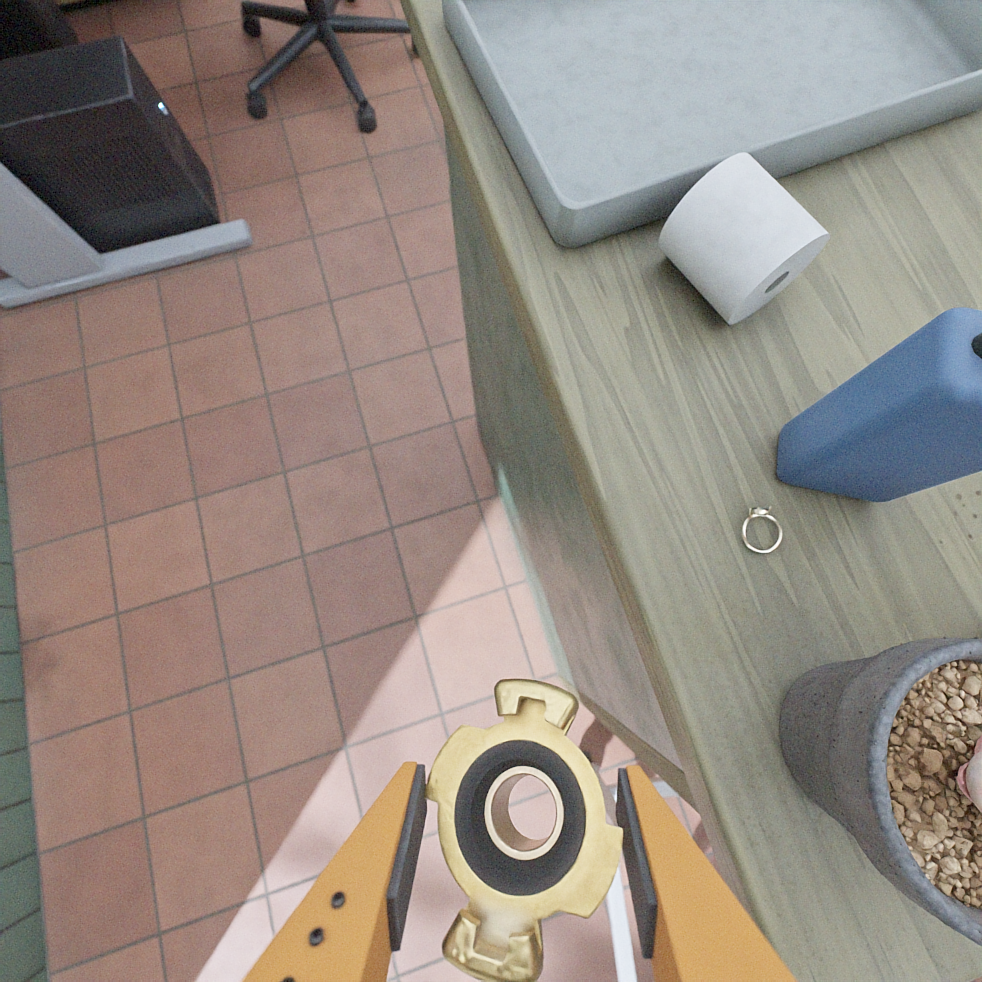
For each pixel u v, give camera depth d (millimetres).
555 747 130
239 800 1053
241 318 1330
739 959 88
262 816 1047
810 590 263
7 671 1080
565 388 290
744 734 245
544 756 127
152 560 1173
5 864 963
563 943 998
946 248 315
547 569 748
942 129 338
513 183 324
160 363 1296
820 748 204
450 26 342
